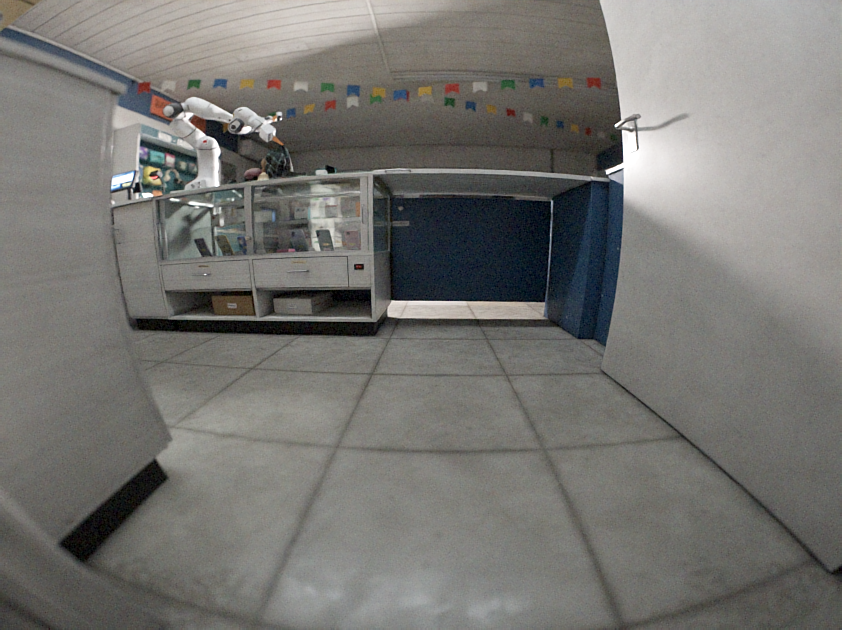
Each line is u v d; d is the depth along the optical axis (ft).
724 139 1.492
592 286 4.627
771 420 1.299
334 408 2.775
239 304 5.171
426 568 1.151
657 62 1.797
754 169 1.337
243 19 4.322
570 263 5.168
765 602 0.553
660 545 1.115
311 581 1.037
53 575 0.366
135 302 5.041
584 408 2.695
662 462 1.802
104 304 1.258
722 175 1.614
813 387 1.062
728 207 1.633
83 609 0.373
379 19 4.996
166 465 1.745
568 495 1.616
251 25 4.622
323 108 10.310
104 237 1.216
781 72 0.829
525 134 13.281
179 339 4.797
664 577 0.910
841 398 0.883
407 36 5.788
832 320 0.982
